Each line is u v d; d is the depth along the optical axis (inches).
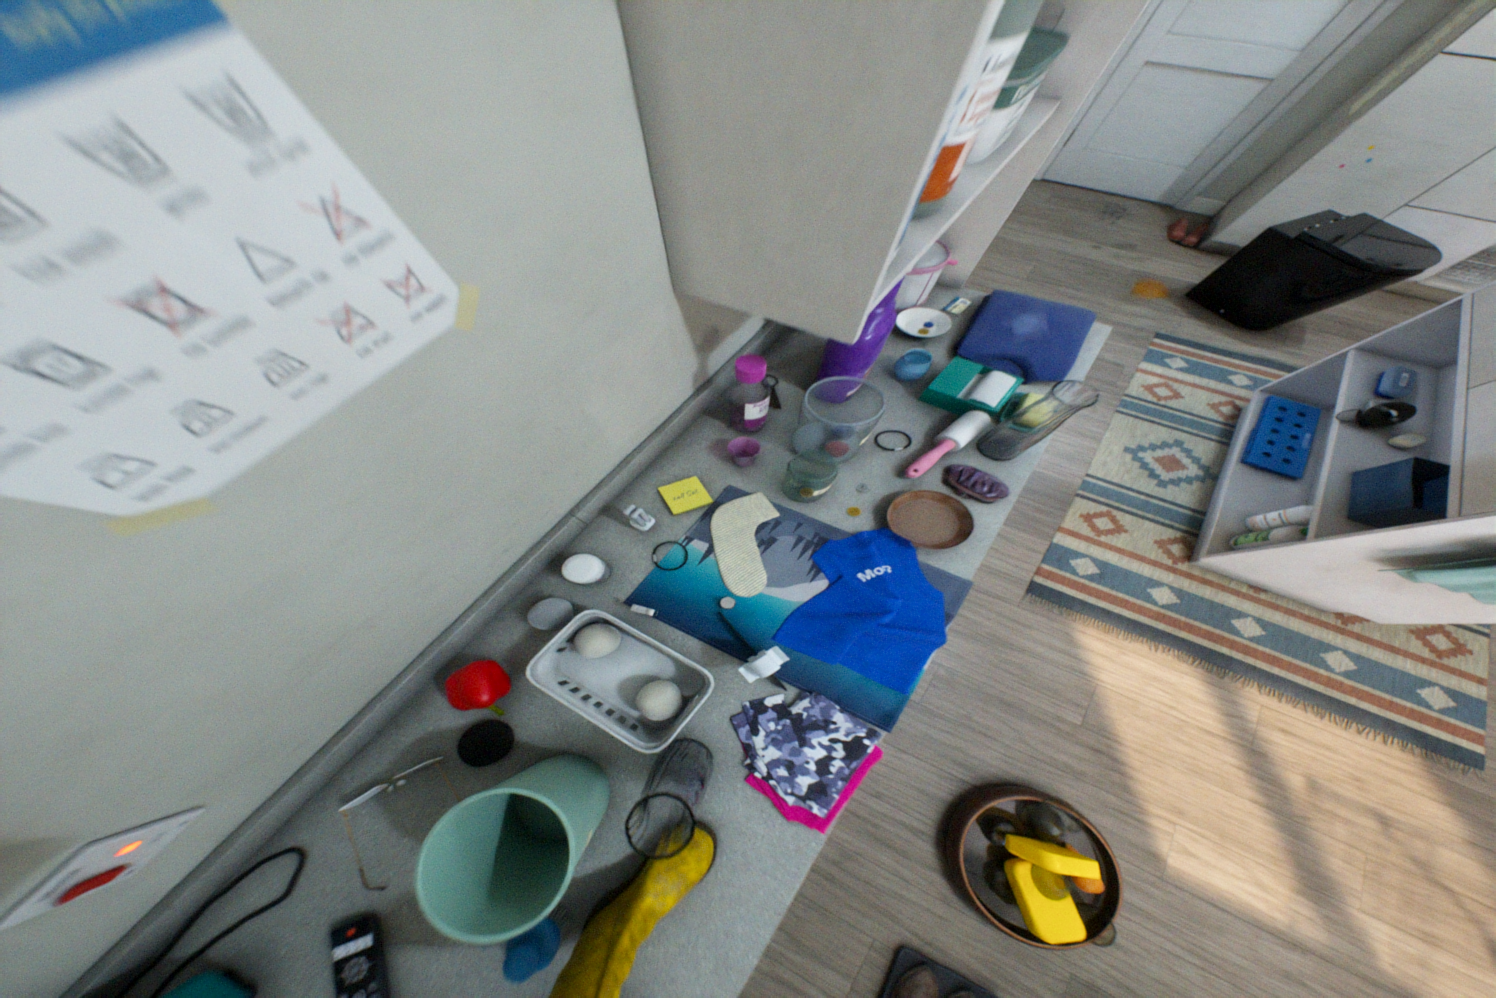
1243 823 49.50
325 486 13.85
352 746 23.12
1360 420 54.99
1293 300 75.40
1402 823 49.24
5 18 6.00
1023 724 54.40
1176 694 55.60
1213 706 54.91
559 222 14.77
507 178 12.57
